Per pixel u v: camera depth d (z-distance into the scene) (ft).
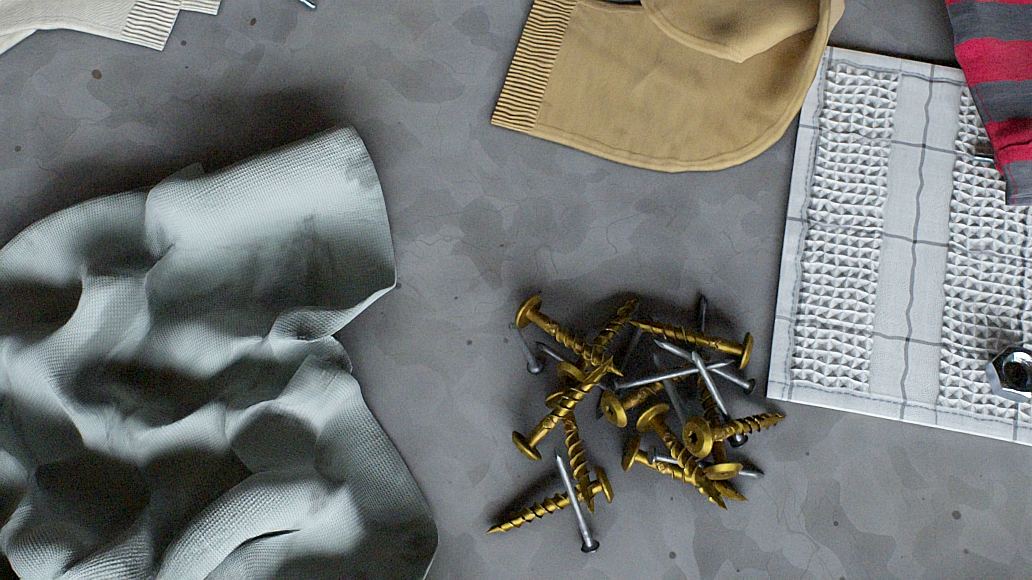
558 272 1.694
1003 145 1.707
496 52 1.834
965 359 1.639
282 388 1.591
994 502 1.573
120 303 1.580
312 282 1.670
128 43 1.834
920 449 1.600
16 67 1.815
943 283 1.682
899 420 1.614
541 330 1.660
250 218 1.659
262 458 1.565
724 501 1.571
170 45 1.833
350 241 1.702
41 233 1.639
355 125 1.782
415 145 1.770
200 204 1.605
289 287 1.666
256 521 1.438
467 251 1.705
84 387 1.546
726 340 1.621
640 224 1.724
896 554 1.546
